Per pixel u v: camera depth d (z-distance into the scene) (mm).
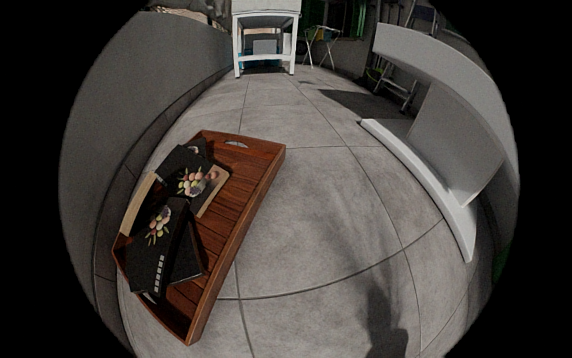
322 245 231
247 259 209
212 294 145
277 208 272
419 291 152
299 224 254
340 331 133
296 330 139
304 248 227
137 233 142
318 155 374
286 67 1683
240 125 458
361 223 259
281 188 301
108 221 136
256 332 132
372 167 364
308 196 292
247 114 512
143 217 165
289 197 288
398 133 468
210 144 370
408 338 82
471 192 193
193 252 175
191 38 401
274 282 189
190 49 453
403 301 149
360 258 215
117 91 115
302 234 242
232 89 781
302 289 184
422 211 278
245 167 319
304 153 375
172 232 163
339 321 146
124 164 220
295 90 764
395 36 166
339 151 393
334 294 178
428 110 292
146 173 305
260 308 160
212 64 893
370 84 1087
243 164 325
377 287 178
